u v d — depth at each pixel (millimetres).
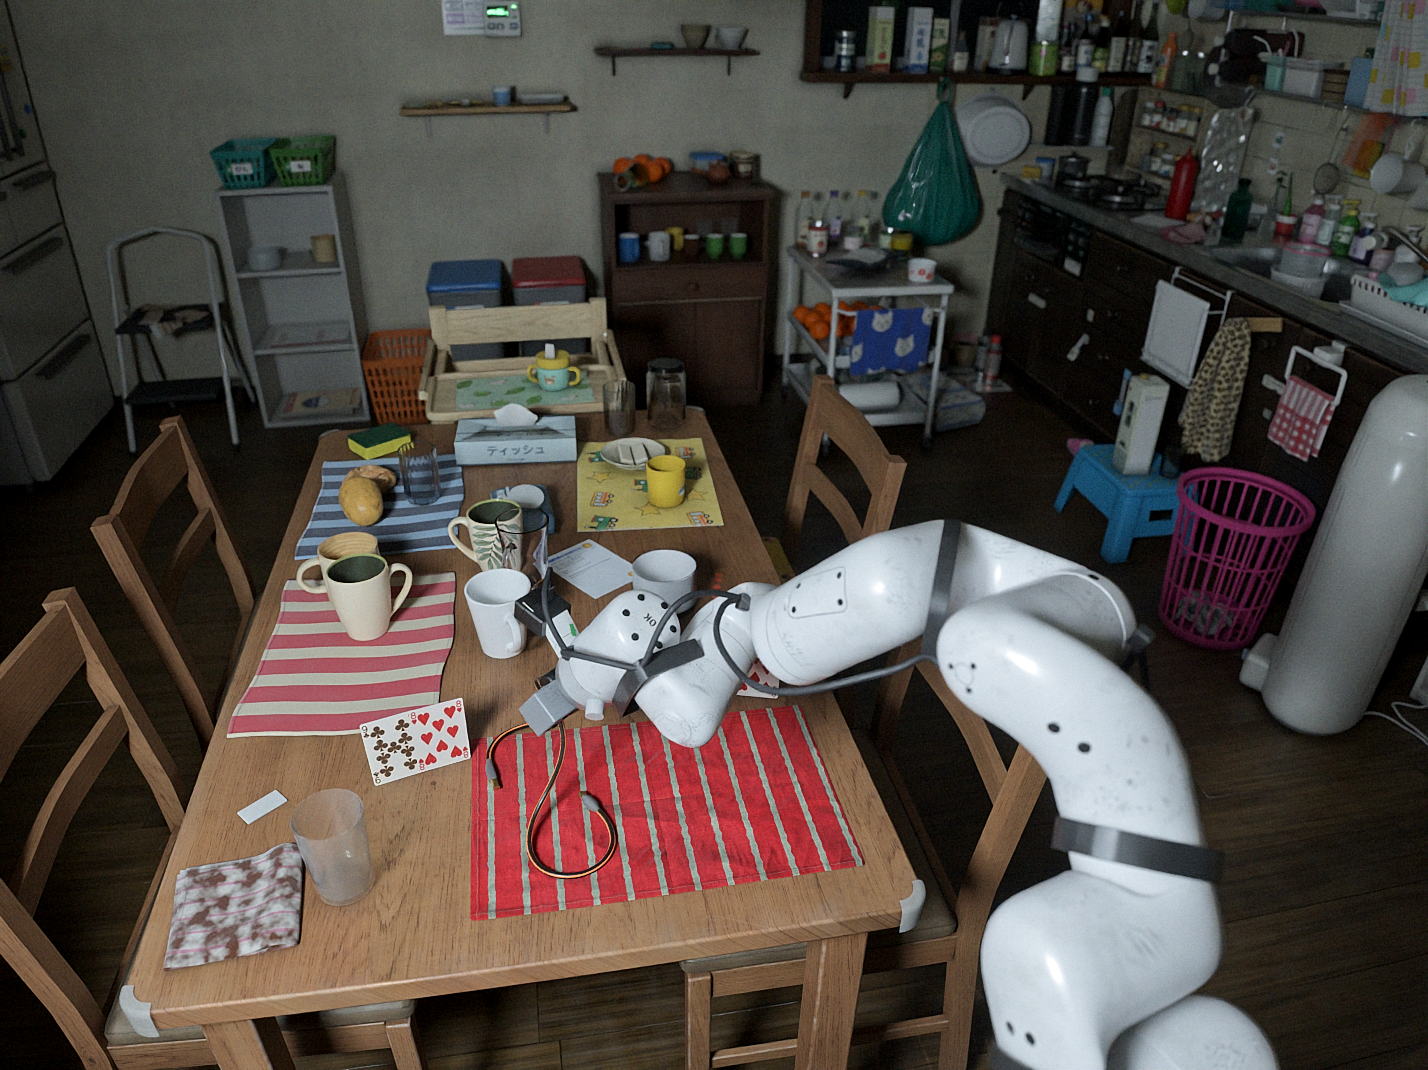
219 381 3537
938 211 3881
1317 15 2776
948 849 1973
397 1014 1184
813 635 748
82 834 1965
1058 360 3824
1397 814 2046
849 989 1128
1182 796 583
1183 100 3760
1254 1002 1662
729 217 3964
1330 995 1670
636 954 959
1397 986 1681
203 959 928
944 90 3872
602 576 1544
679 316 3716
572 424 1931
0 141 3016
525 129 3666
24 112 3181
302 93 3459
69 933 1754
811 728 1242
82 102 3331
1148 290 3209
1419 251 2623
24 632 2568
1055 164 4108
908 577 697
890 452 3597
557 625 988
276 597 1483
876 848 1072
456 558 1587
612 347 2420
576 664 938
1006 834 1219
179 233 3390
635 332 3716
